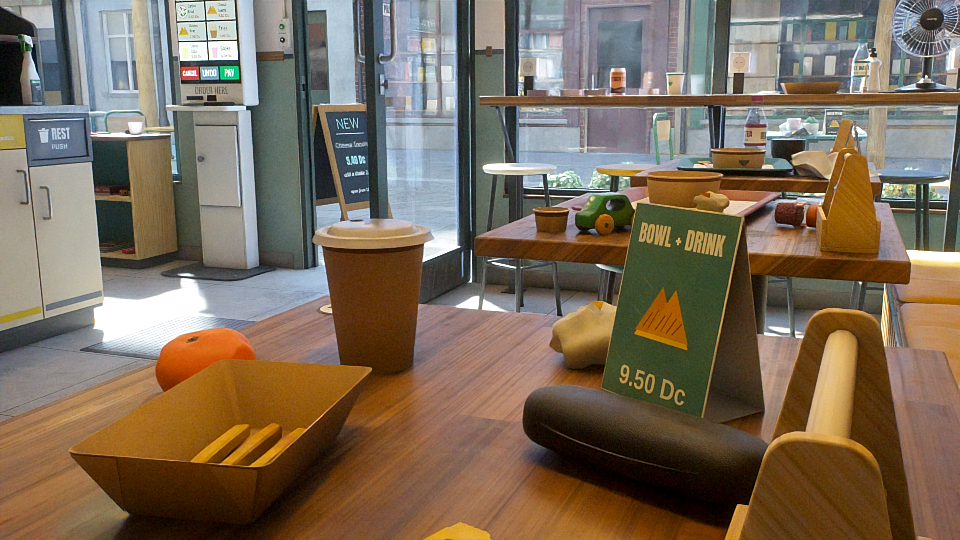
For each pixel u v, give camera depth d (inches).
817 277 48.04
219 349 24.86
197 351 24.69
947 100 130.19
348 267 27.13
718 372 25.71
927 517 18.53
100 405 25.43
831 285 156.29
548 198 149.90
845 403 10.73
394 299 27.54
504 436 22.89
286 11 186.79
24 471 21.03
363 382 22.71
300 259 196.65
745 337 24.34
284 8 186.16
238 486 17.48
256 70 188.83
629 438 19.25
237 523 18.25
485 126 174.89
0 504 19.36
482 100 156.65
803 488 8.83
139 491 18.22
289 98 190.31
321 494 19.65
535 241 53.68
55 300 139.78
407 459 21.49
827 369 11.94
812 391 14.17
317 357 29.88
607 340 27.70
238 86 185.69
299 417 23.29
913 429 23.31
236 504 17.88
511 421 23.94
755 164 96.13
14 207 131.85
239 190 190.89
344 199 240.38
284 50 188.65
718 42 156.77
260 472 17.21
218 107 181.40
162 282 183.82
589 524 18.22
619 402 20.57
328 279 28.02
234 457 20.32
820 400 10.77
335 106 242.31
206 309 160.40
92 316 149.98
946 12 132.00
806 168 92.15
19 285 133.53
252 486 17.40
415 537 17.72
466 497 19.45
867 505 8.61
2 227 130.22
